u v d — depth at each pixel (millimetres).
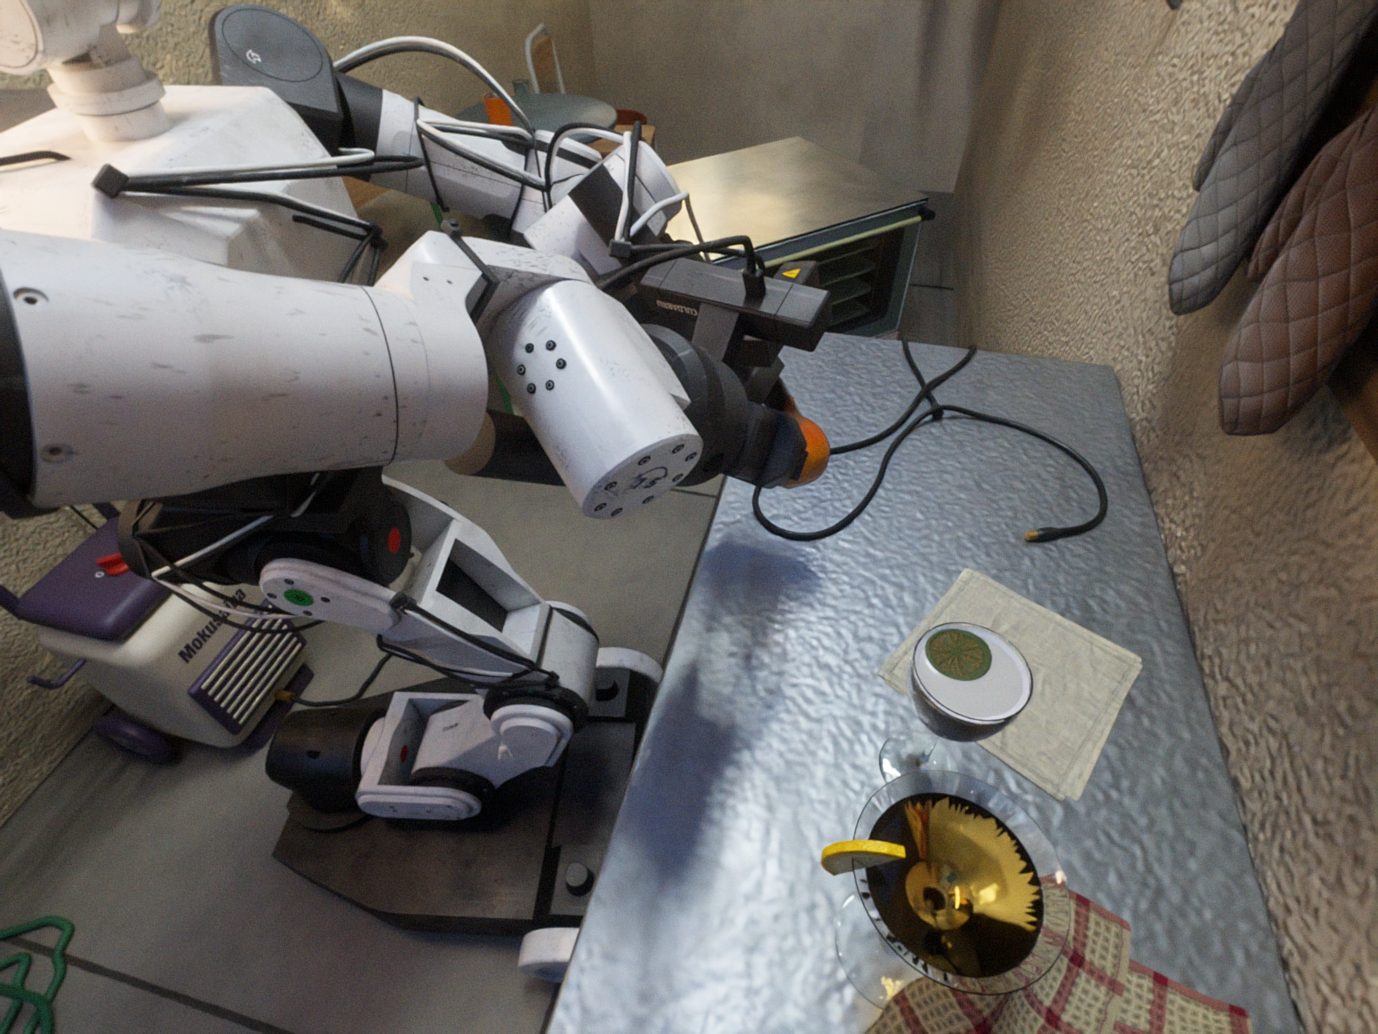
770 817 567
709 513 2002
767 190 2186
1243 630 608
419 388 235
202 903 1319
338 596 728
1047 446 877
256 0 1657
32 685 1439
